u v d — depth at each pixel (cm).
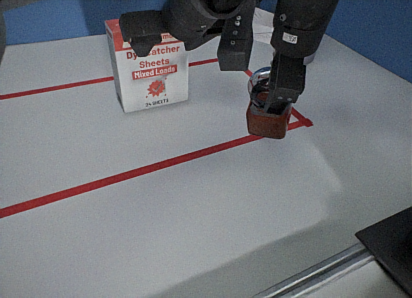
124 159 50.8
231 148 54.3
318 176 50.7
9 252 38.4
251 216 44.2
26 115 57.4
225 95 66.3
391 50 76.7
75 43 79.1
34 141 52.6
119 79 54.9
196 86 68.1
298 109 64.1
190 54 78.7
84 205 43.9
